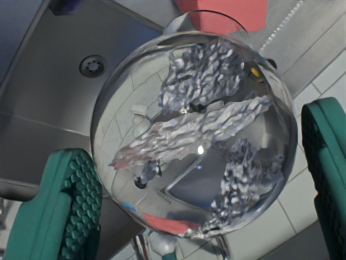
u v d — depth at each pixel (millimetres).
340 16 622
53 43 706
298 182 622
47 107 835
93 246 107
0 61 468
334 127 87
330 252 84
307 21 606
